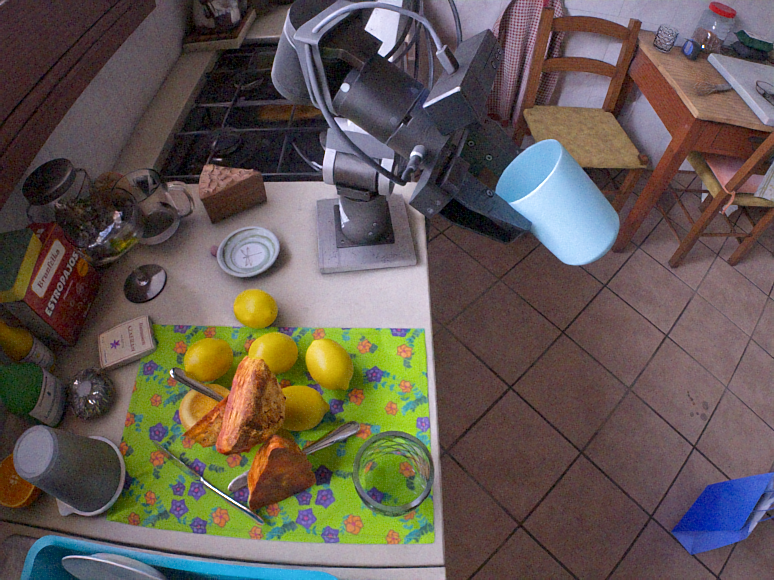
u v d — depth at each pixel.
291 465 0.439
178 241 0.680
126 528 0.441
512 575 1.173
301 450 0.464
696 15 1.477
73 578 0.384
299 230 0.698
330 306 0.621
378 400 0.545
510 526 1.255
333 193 0.746
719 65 1.391
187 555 0.450
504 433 1.423
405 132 0.329
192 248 0.673
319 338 0.591
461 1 1.529
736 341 1.632
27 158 0.518
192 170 0.813
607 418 1.454
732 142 1.317
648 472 1.342
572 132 1.649
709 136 1.309
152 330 0.583
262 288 0.634
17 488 0.422
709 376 1.542
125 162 0.791
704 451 1.375
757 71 1.396
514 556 1.205
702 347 1.614
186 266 0.653
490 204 0.331
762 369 1.557
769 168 1.263
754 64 1.433
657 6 1.471
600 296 1.740
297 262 0.662
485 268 1.803
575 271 1.807
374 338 0.594
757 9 1.416
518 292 1.739
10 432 0.488
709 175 1.554
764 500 1.049
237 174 0.671
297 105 0.937
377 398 0.547
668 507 1.271
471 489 1.320
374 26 0.500
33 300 0.476
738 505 1.048
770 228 2.031
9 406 0.429
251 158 0.833
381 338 0.594
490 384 1.520
